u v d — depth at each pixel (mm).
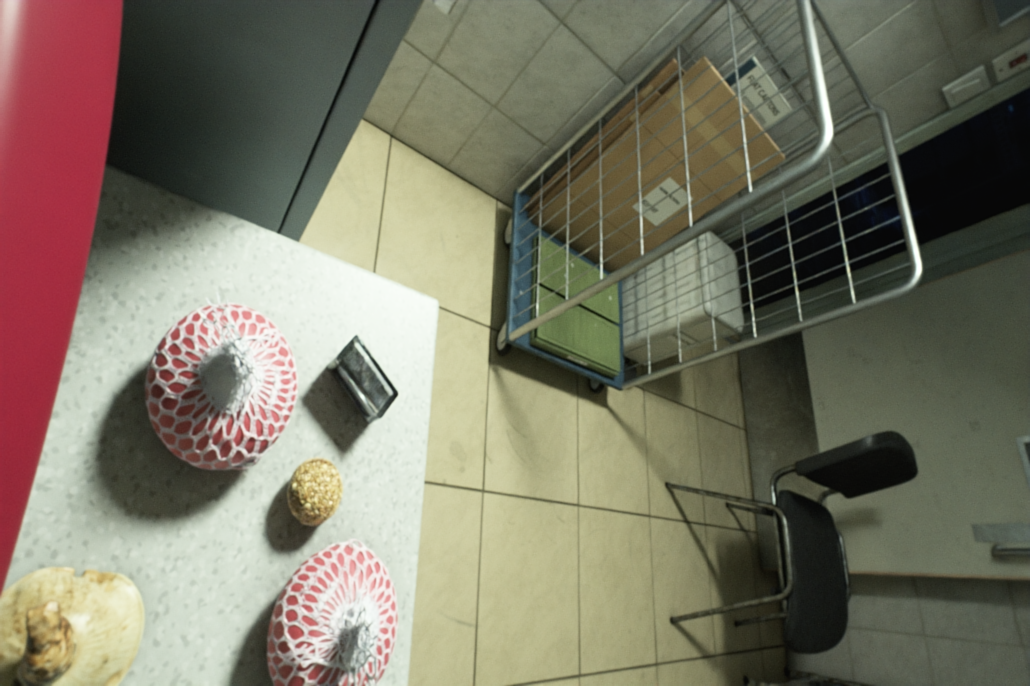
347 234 1320
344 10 265
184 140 353
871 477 1751
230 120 335
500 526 1449
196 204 300
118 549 245
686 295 1653
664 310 1719
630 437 1939
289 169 376
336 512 317
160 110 330
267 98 318
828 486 1833
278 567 289
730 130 1297
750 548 2371
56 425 240
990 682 1814
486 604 1365
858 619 2178
